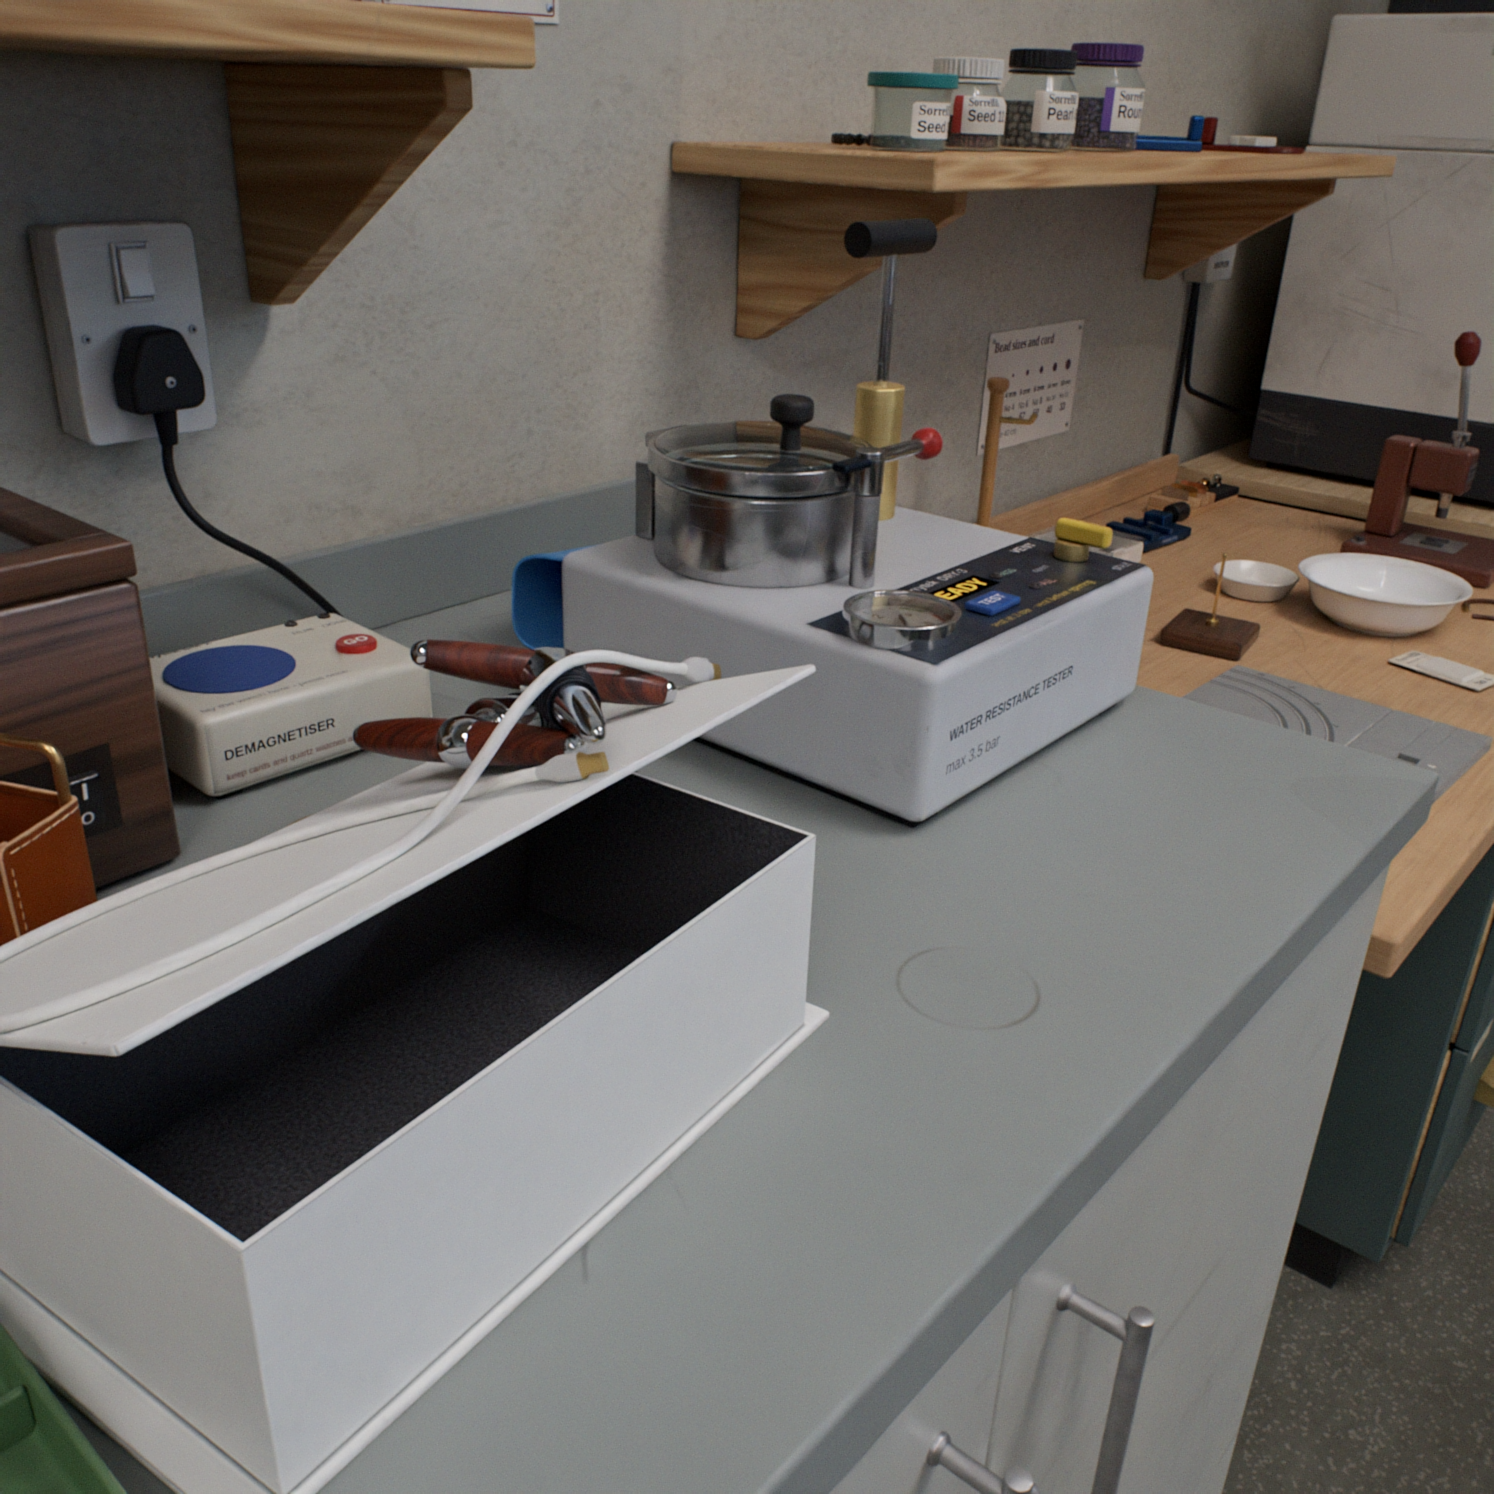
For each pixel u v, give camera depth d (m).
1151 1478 0.805
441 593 0.954
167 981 0.319
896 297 1.314
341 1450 0.360
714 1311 0.410
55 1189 0.363
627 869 0.560
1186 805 0.724
